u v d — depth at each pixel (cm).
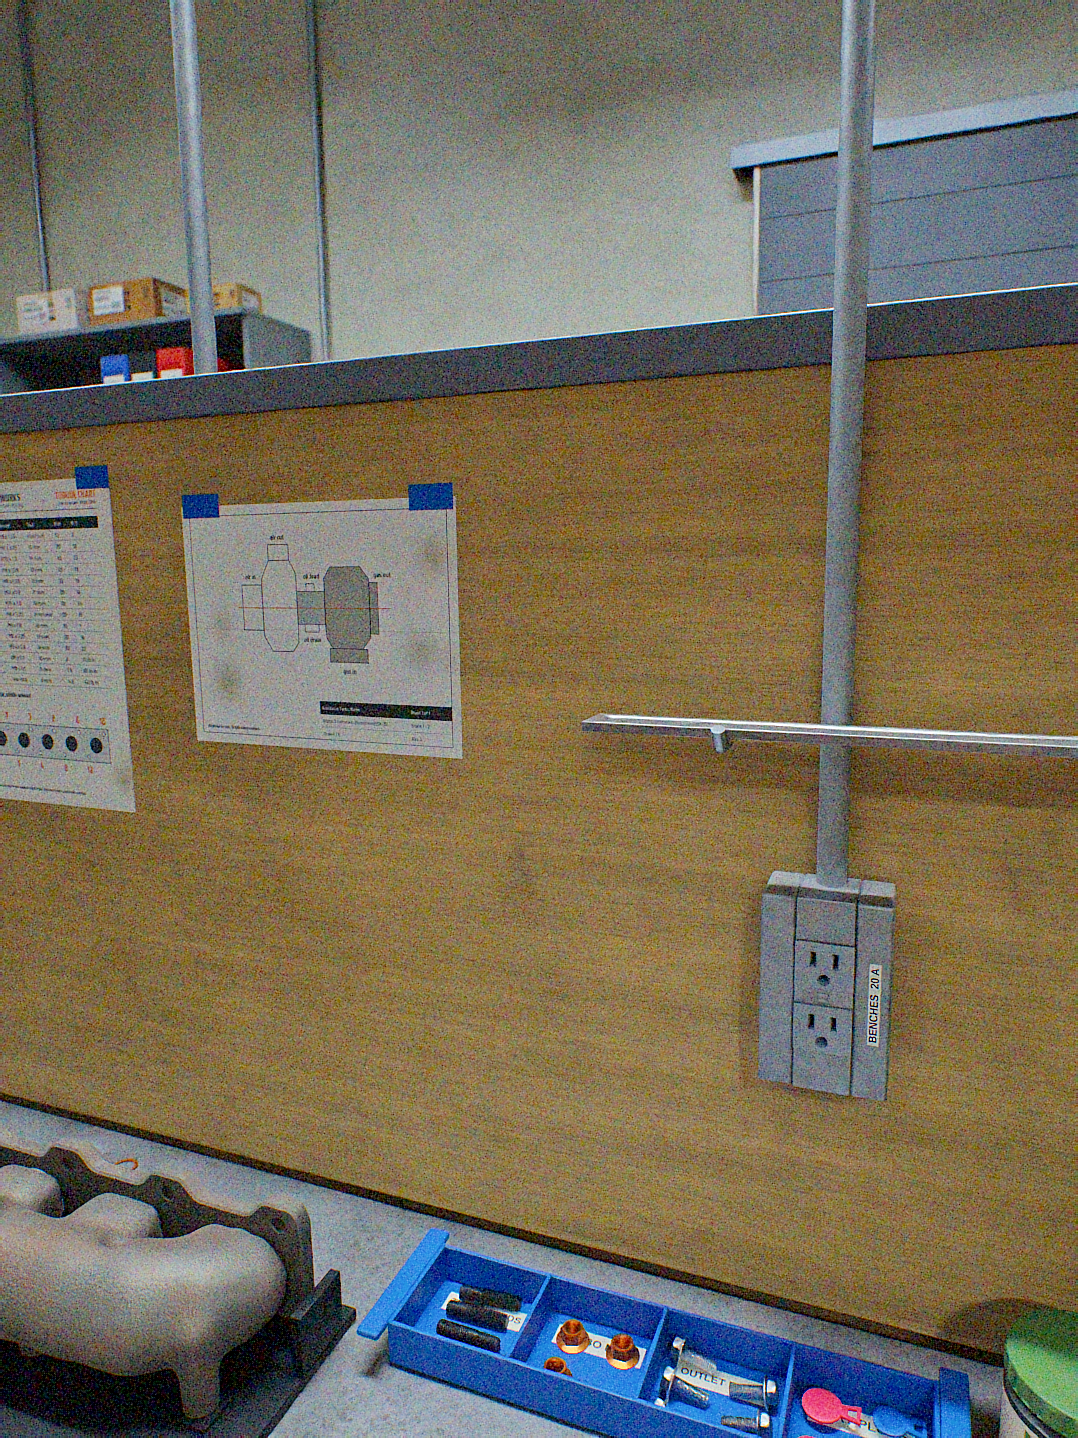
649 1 196.0
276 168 232.7
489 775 68.1
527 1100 70.9
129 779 80.6
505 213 213.5
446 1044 72.8
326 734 72.6
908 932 59.0
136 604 77.6
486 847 69.0
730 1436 52.7
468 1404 57.9
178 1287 56.3
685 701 62.1
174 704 77.7
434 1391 58.9
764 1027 57.8
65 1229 60.5
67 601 80.3
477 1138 73.0
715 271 198.9
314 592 71.2
